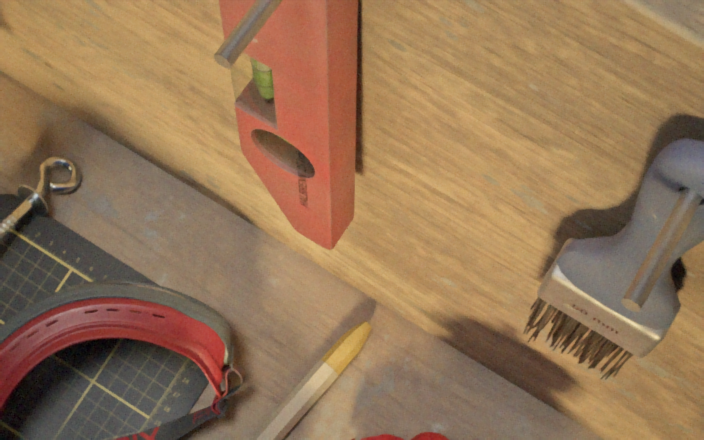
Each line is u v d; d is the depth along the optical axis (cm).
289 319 87.8
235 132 73.2
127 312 80.2
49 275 87.9
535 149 52.5
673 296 52.9
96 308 80.0
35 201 87.6
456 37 47.9
